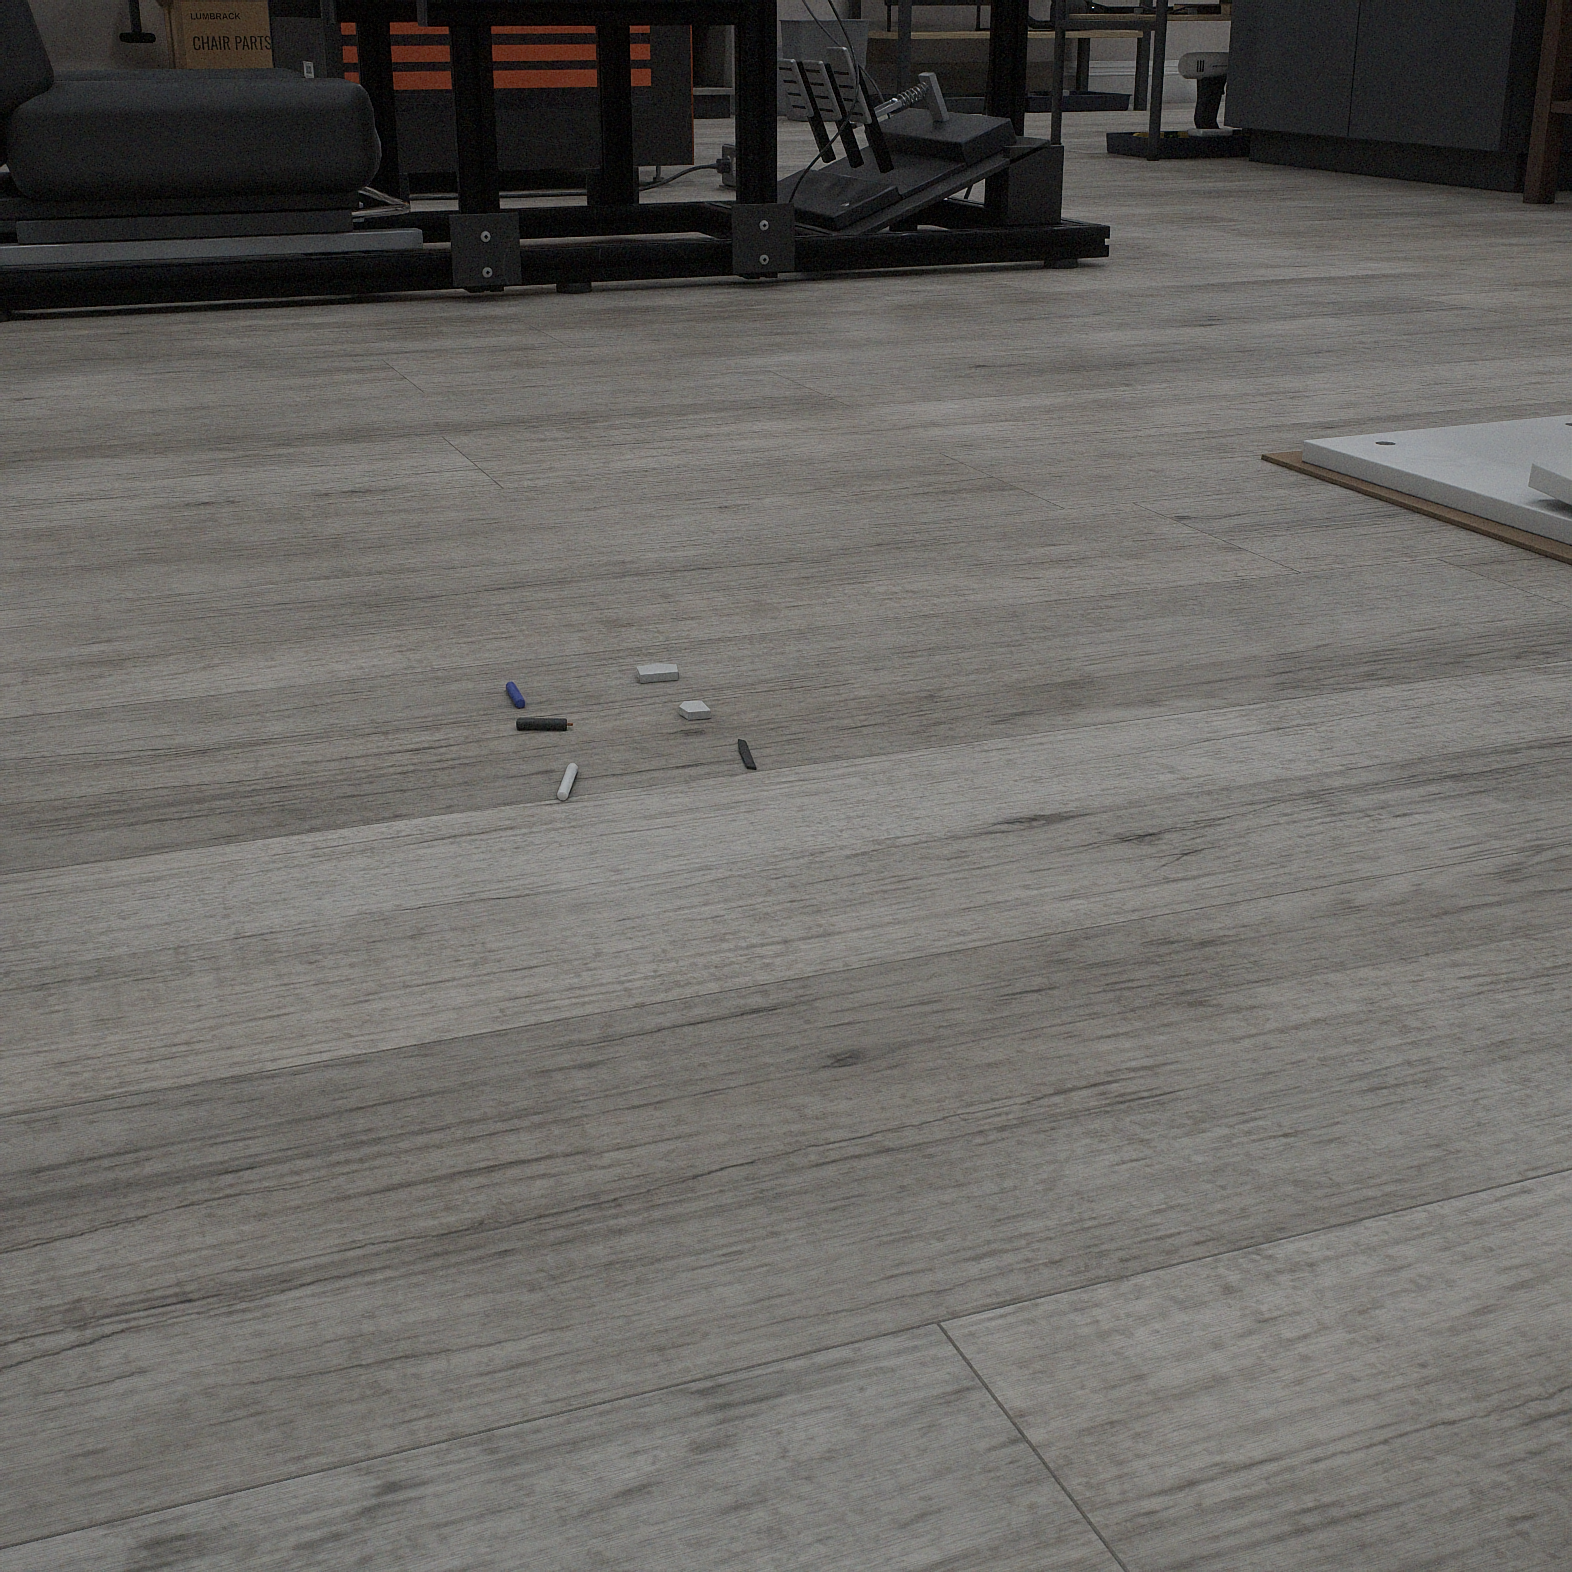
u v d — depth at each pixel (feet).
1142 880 2.648
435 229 9.384
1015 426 5.492
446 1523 1.528
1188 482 4.848
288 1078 2.162
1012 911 2.558
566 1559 1.493
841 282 8.335
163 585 3.997
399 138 11.955
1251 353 6.634
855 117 8.787
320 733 3.185
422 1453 1.602
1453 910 2.559
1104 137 17.352
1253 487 4.797
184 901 2.589
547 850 2.744
